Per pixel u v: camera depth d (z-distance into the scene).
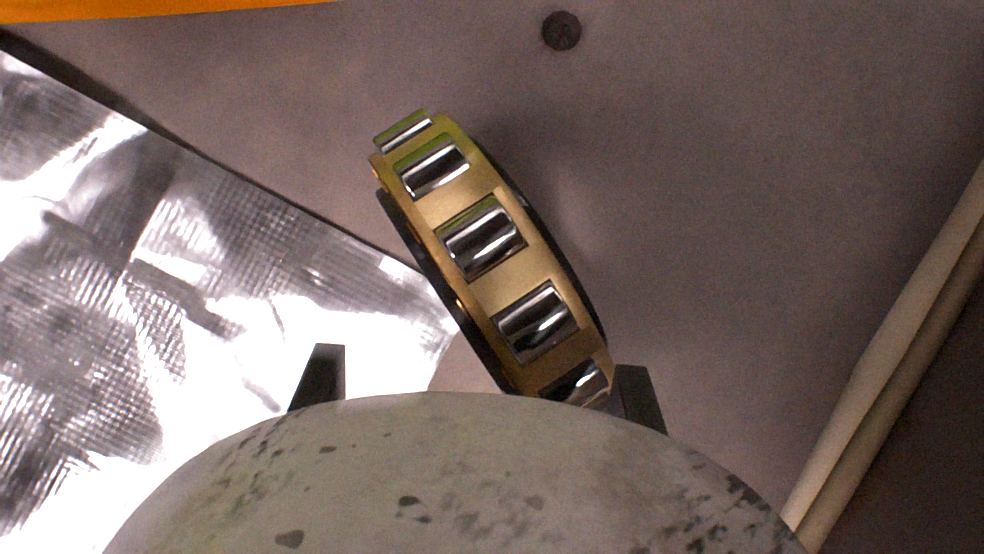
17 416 0.169
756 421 0.179
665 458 0.064
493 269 0.108
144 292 0.168
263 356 0.171
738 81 0.175
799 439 0.180
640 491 0.058
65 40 0.173
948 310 0.176
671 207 0.175
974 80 0.177
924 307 0.179
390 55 0.170
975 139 0.178
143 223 0.168
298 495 0.055
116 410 0.170
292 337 0.171
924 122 0.177
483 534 0.051
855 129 0.176
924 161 0.178
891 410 0.176
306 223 0.170
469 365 0.175
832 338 0.179
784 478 0.180
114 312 0.168
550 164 0.174
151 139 0.167
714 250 0.176
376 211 0.172
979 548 0.150
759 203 0.176
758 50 0.174
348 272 0.170
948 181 0.178
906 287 0.179
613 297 0.176
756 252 0.177
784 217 0.177
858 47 0.175
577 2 0.172
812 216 0.177
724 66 0.174
